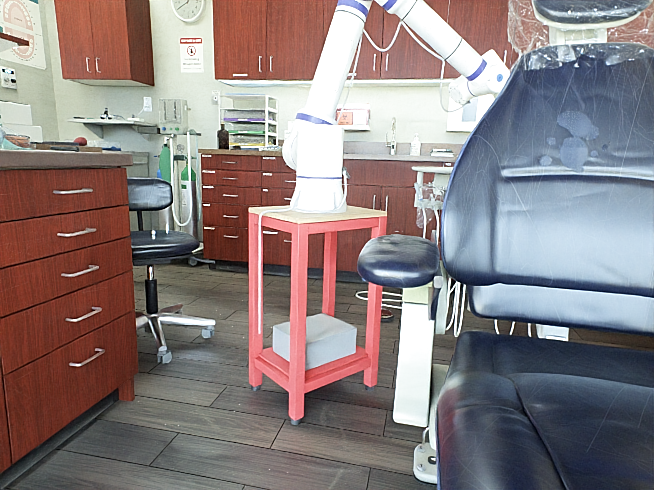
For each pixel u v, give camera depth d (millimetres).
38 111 3740
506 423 305
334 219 1376
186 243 1851
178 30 3525
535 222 806
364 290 2910
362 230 2922
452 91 1782
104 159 1259
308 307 2545
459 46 1558
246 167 3020
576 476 256
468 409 336
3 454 1058
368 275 490
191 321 2016
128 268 1434
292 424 1437
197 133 3297
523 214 812
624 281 774
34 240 1086
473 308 843
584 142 806
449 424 331
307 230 1314
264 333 2155
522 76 856
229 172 3055
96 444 1320
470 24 2760
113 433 1371
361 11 1558
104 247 1320
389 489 1174
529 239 806
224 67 3163
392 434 1404
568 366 663
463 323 2380
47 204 1114
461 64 1594
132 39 3364
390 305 2598
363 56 2936
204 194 3130
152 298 1954
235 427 1413
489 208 817
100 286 1317
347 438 1376
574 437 287
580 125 808
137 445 1318
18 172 1032
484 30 2749
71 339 1226
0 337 1022
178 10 3470
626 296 781
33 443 1137
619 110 801
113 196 1341
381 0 1476
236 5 3060
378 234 1524
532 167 819
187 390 1622
